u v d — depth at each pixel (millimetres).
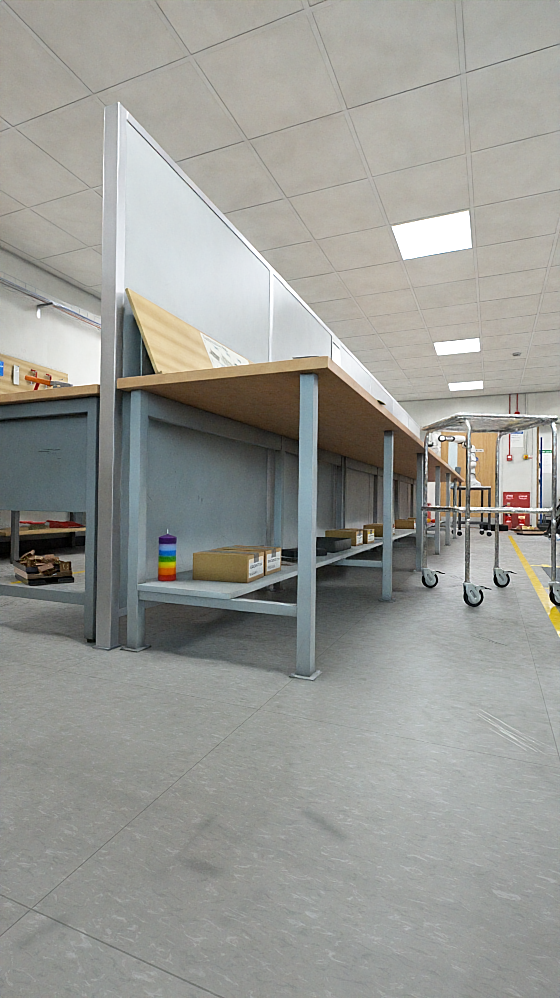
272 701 1178
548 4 2103
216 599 1457
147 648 1586
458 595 2574
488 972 503
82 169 3192
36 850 669
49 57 2385
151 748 948
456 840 700
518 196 3414
